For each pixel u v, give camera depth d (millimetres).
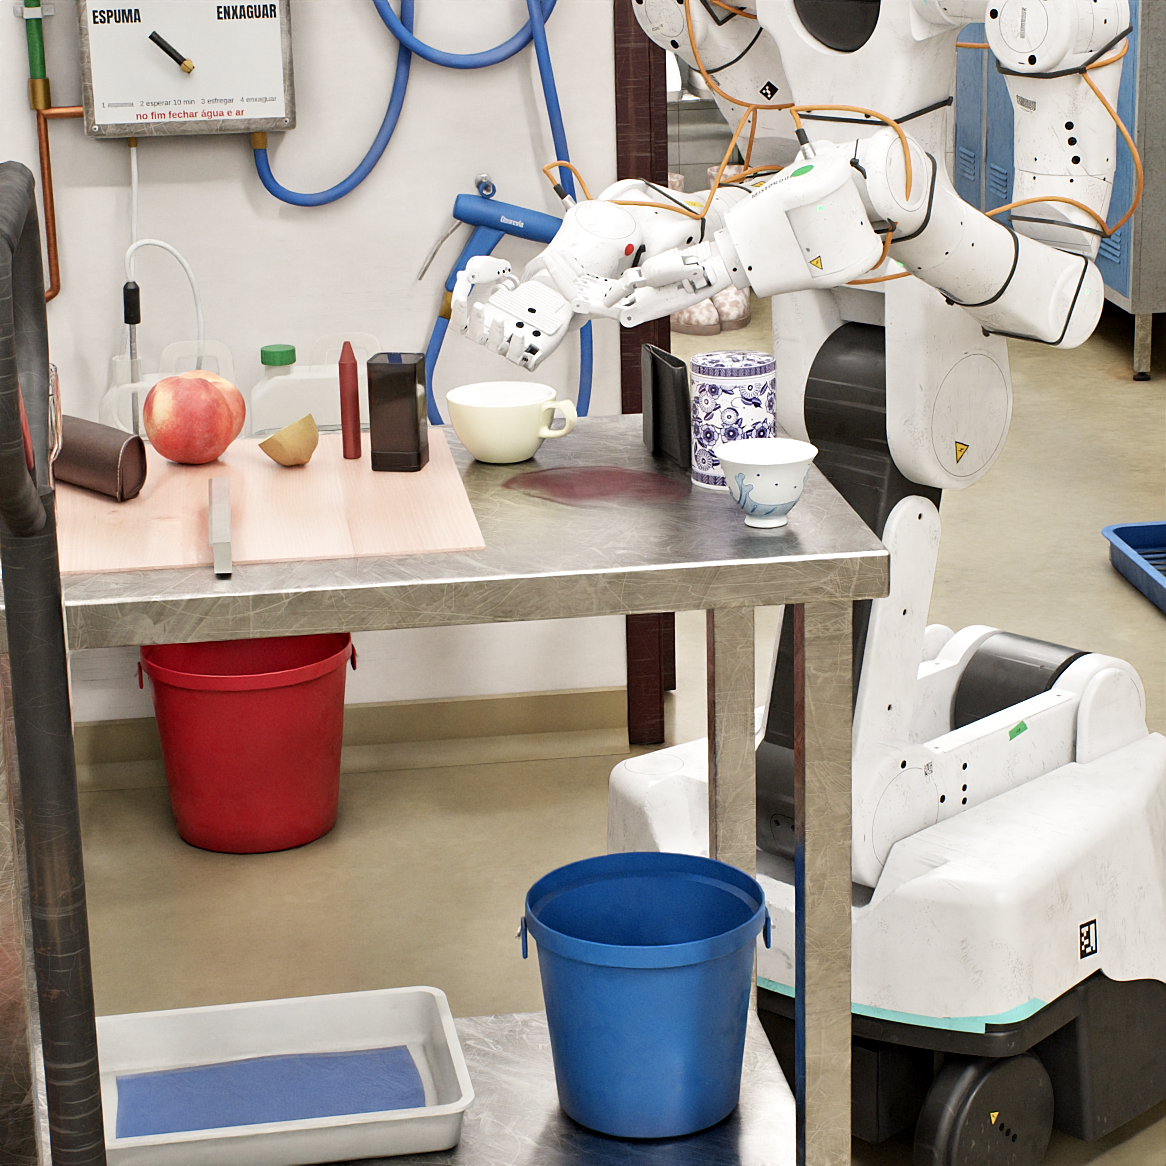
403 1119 2507
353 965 3508
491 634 4162
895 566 2859
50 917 1935
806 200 2365
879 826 2862
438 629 4149
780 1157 2506
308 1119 2491
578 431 2609
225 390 2502
